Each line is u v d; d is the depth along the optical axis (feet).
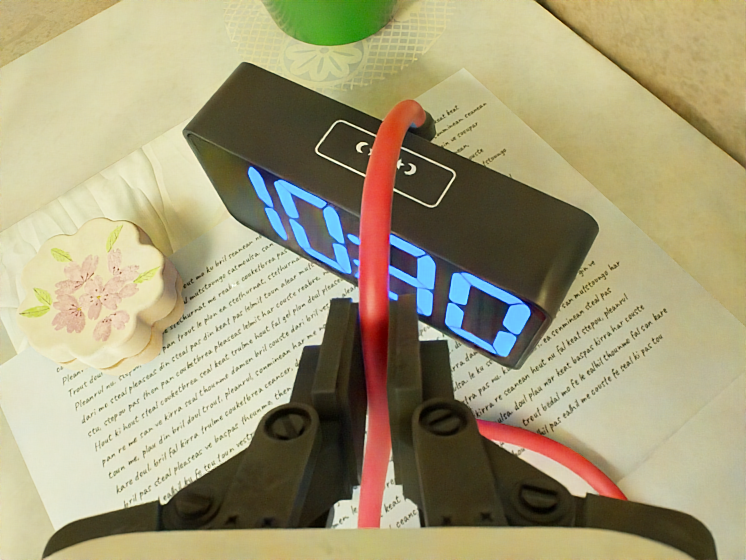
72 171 1.027
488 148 0.973
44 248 0.849
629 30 1.066
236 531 0.263
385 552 0.244
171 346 0.876
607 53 1.146
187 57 1.116
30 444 0.832
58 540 0.322
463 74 1.041
